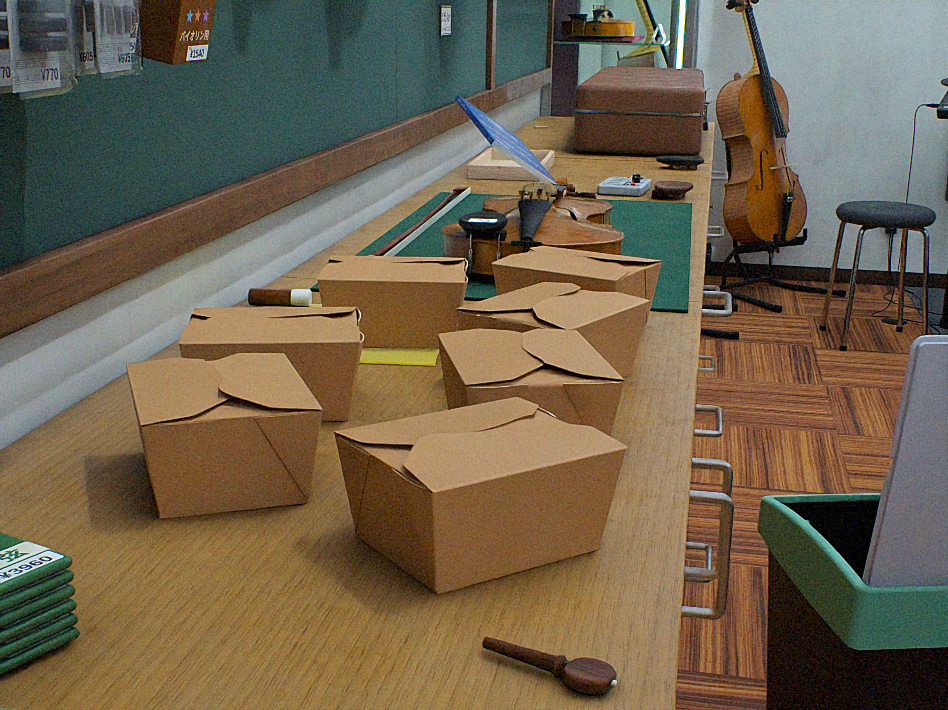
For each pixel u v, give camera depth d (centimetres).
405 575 69.6
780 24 501.2
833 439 334.5
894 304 486.8
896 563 145.3
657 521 77.4
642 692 58.3
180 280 116.2
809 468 313.3
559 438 71.9
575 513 71.0
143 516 76.7
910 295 500.2
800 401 365.9
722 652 223.9
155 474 74.9
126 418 94.2
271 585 68.1
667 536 75.3
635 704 57.3
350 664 60.2
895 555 144.6
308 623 64.1
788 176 492.7
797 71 504.7
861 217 411.1
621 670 60.1
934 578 147.1
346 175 154.8
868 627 146.0
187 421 74.4
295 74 137.3
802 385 381.3
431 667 60.1
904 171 507.0
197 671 59.3
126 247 97.4
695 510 286.1
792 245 496.8
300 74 138.9
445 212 183.6
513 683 58.8
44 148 86.8
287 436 76.6
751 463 315.9
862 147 507.6
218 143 117.2
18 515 76.5
